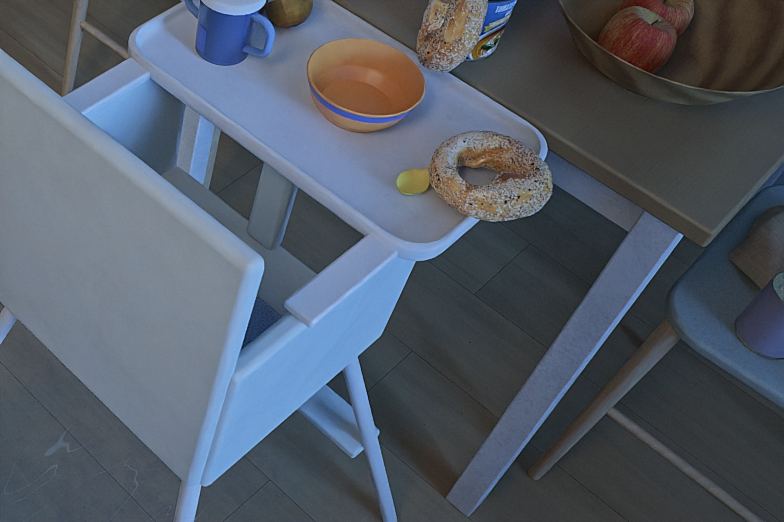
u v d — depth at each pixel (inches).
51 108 35.56
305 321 36.90
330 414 56.88
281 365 38.15
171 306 35.64
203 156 68.13
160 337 37.37
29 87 36.15
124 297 38.00
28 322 46.29
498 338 72.08
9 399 68.66
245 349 36.50
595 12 47.83
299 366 40.04
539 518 63.37
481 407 68.48
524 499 64.19
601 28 47.77
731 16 46.51
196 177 69.35
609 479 65.08
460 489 62.53
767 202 56.68
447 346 71.62
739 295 52.45
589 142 43.51
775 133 44.02
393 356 71.06
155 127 48.87
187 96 43.96
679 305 52.01
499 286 75.05
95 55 91.26
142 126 47.97
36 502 63.93
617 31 44.44
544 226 78.83
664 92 42.43
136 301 37.43
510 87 45.71
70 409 68.20
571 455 66.18
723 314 51.66
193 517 44.68
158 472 65.30
